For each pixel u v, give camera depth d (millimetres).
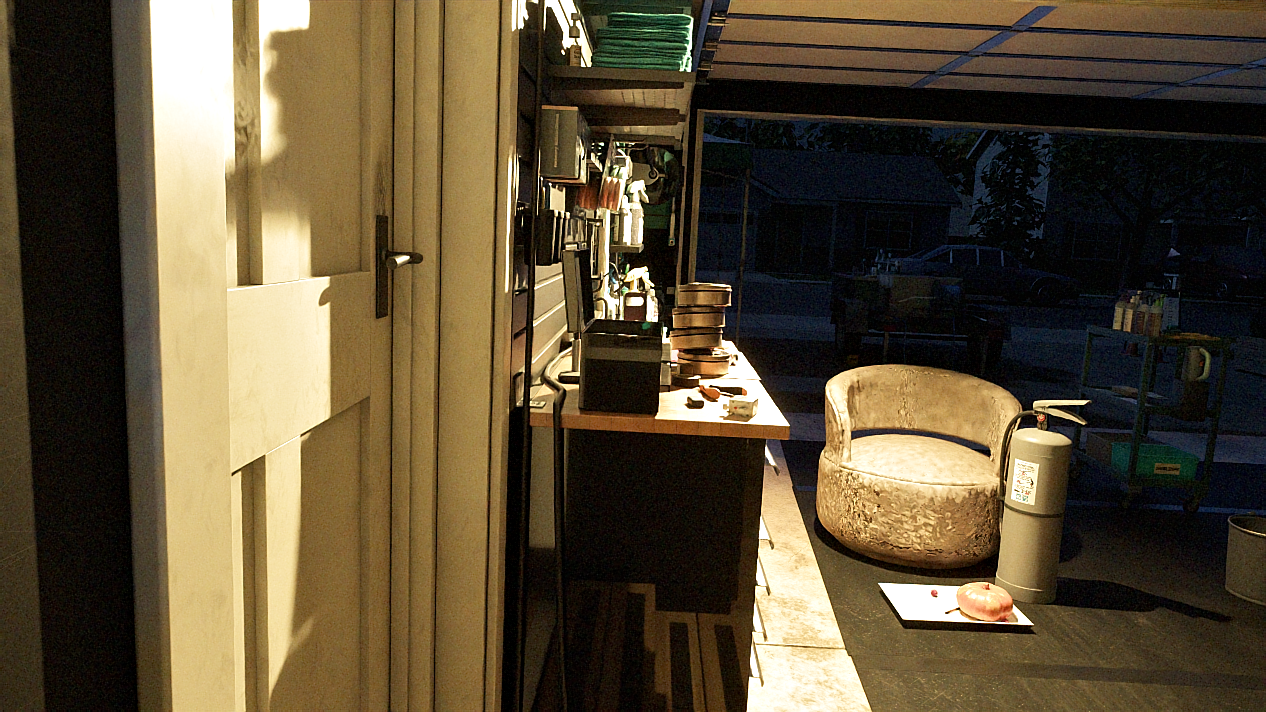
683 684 1571
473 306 1354
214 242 462
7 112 339
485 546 1412
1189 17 3614
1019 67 4681
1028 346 11649
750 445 1505
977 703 2394
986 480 3319
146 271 409
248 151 863
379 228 1226
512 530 1584
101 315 403
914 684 2482
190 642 459
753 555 1533
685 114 2316
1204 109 5808
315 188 1037
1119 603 3135
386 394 1313
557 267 2092
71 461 387
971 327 8444
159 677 439
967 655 2675
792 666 2560
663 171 4545
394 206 1294
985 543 3311
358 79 1163
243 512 893
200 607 467
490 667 1460
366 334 1208
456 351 1364
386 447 1326
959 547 3277
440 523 1406
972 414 3750
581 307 1710
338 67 1090
